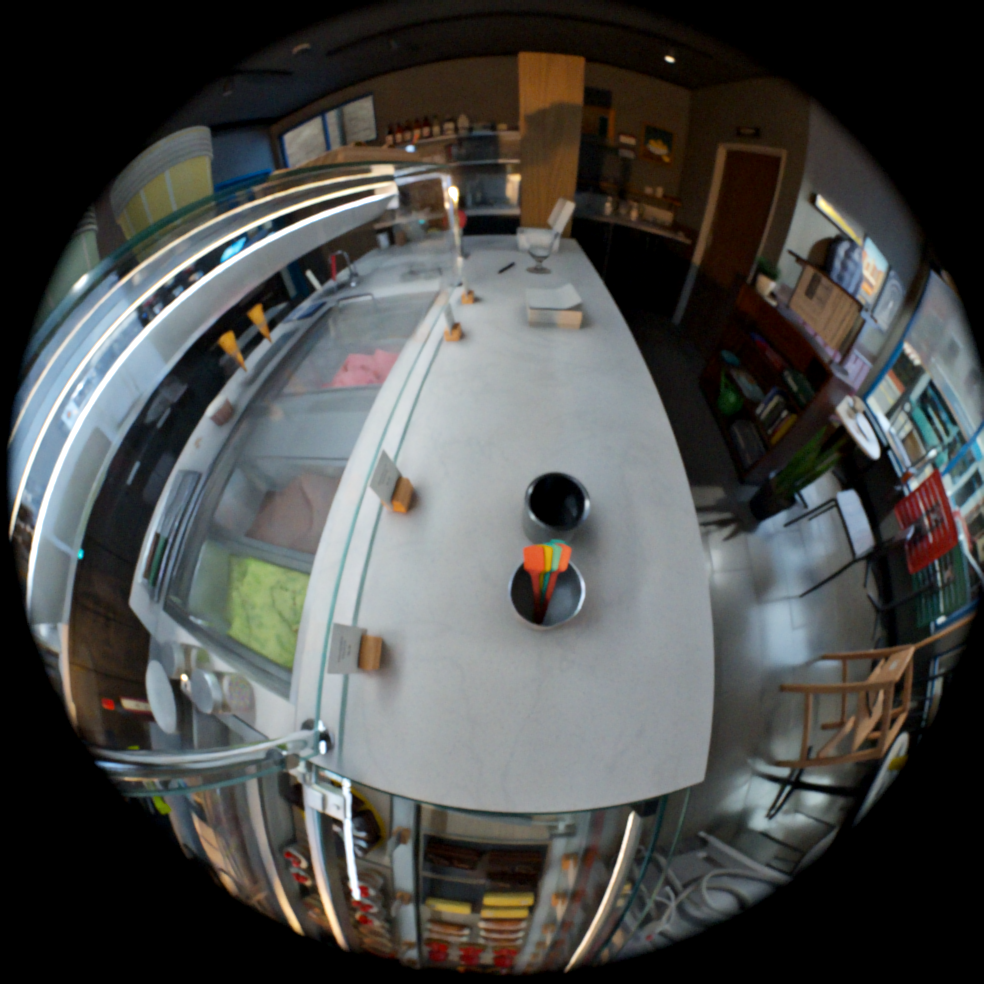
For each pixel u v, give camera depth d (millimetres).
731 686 801
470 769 191
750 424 1348
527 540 328
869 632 626
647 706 218
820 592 931
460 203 1944
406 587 299
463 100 976
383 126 1135
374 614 281
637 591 290
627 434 410
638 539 323
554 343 539
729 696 777
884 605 659
